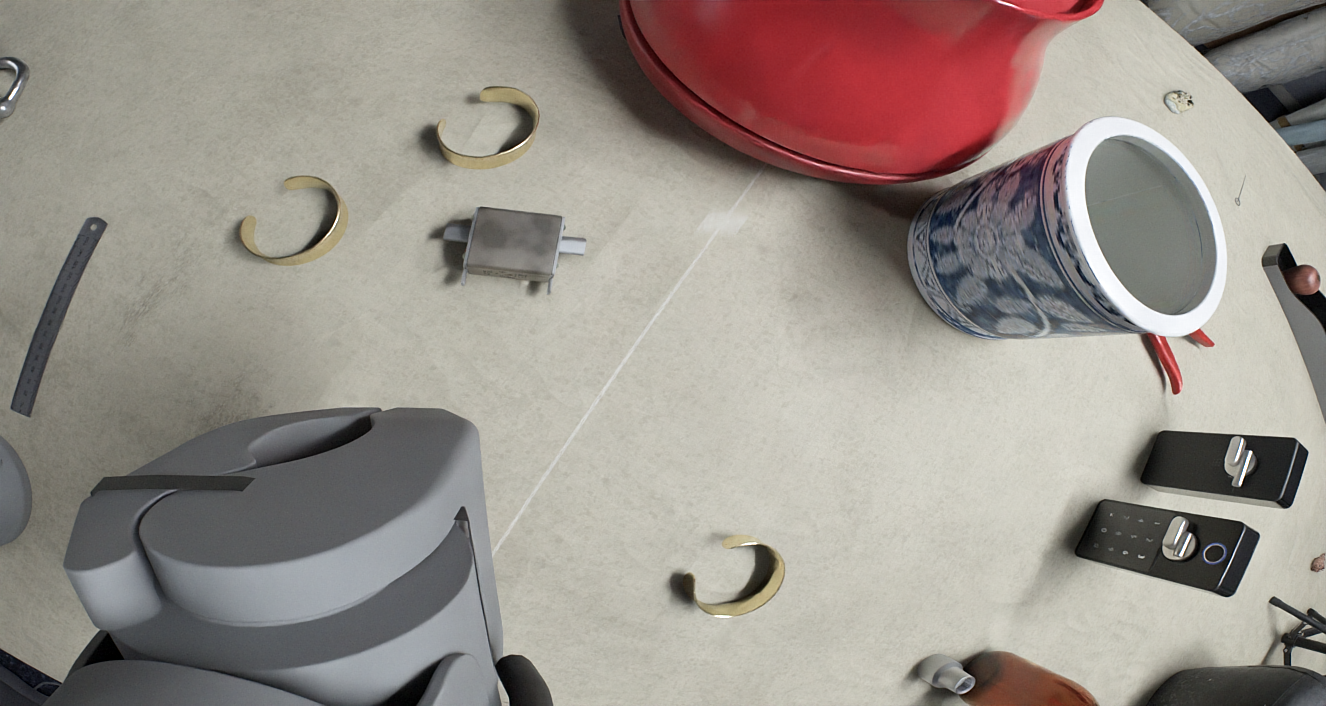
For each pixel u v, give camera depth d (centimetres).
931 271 41.9
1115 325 32.2
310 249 32.4
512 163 37.8
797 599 41.2
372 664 7.1
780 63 29.7
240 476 9.9
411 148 36.2
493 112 37.6
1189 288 34.2
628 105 39.9
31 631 27.2
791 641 40.9
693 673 39.0
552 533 37.3
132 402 31.1
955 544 44.7
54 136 29.6
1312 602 64.6
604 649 37.6
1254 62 168.3
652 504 39.0
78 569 6.0
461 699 7.8
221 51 32.9
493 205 37.4
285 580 7.3
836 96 30.5
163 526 7.7
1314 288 55.8
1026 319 37.2
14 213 28.8
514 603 36.4
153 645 6.2
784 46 28.9
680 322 40.0
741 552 40.3
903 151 34.0
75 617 28.5
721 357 40.6
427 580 9.1
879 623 42.8
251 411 33.2
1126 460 50.3
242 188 33.4
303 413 15.8
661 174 40.2
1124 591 50.3
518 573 36.6
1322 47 142.9
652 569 38.7
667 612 38.8
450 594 8.7
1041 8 24.8
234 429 12.8
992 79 29.7
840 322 42.9
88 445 30.1
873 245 44.0
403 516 9.1
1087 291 31.0
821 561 41.7
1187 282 34.7
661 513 39.1
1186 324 31.1
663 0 30.6
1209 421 54.5
